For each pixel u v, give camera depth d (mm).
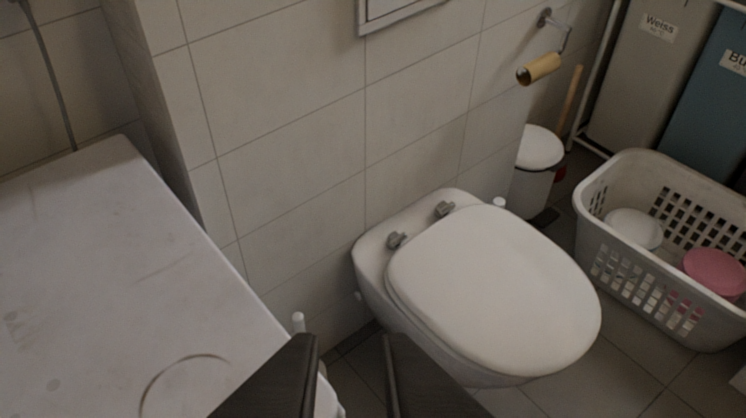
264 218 1061
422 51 1070
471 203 1375
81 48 838
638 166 1729
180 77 774
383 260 1260
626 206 1814
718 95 1594
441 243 1226
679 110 1707
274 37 835
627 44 1736
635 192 1779
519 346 1062
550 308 1116
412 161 1272
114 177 797
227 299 660
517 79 1249
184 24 733
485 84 1278
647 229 1651
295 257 1200
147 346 619
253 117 899
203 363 605
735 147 1626
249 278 1140
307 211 1133
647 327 1607
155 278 680
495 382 1110
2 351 616
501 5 1143
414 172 1305
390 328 1320
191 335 628
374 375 1512
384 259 1262
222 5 751
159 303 656
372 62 1000
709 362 1534
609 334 1593
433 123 1236
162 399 579
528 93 1432
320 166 1076
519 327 1087
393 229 1320
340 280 1379
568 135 2170
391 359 115
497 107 1373
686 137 1730
